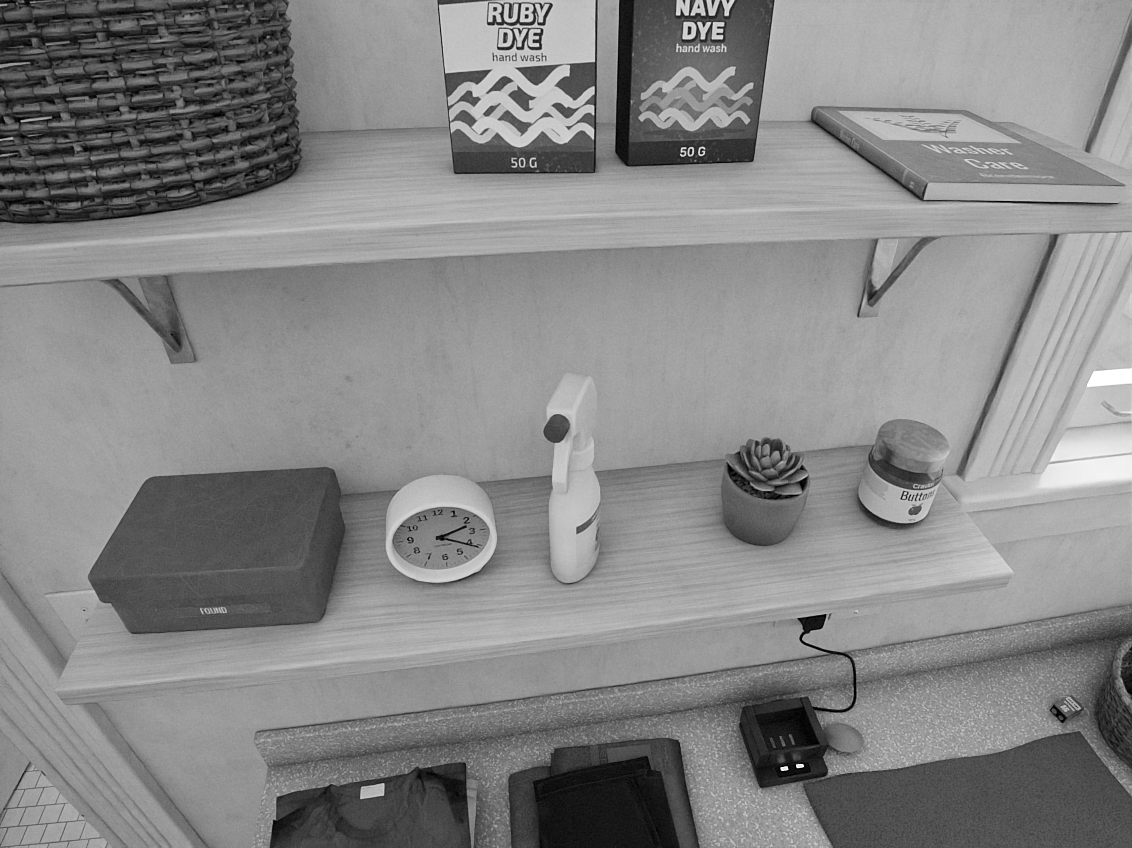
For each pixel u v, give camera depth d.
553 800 0.879
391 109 0.518
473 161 0.427
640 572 0.646
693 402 0.731
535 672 0.963
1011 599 1.066
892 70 0.562
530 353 0.663
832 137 0.529
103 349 0.587
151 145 0.352
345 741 0.956
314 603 0.578
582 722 1.024
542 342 0.659
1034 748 1.000
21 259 0.338
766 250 0.641
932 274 0.687
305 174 0.429
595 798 0.882
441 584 0.629
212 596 0.549
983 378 0.781
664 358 0.692
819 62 0.549
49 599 0.734
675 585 0.634
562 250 0.387
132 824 0.999
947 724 1.038
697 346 0.691
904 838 0.900
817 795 0.945
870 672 1.082
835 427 0.786
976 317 0.728
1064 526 0.947
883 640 1.069
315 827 0.833
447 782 0.883
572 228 0.380
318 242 0.361
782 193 0.414
